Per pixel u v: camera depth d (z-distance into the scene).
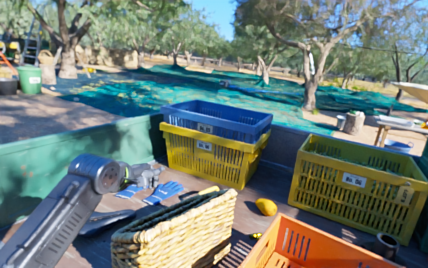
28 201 0.909
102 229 0.864
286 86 15.825
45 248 0.353
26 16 18.618
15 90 5.163
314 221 1.106
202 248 0.727
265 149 1.617
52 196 0.392
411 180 0.942
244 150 1.180
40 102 4.851
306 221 1.099
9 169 0.831
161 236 0.583
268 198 1.248
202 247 0.727
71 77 8.340
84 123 3.937
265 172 1.541
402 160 1.241
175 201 1.126
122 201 1.078
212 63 49.928
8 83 4.983
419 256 0.967
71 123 3.863
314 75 7.778
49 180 0.961
